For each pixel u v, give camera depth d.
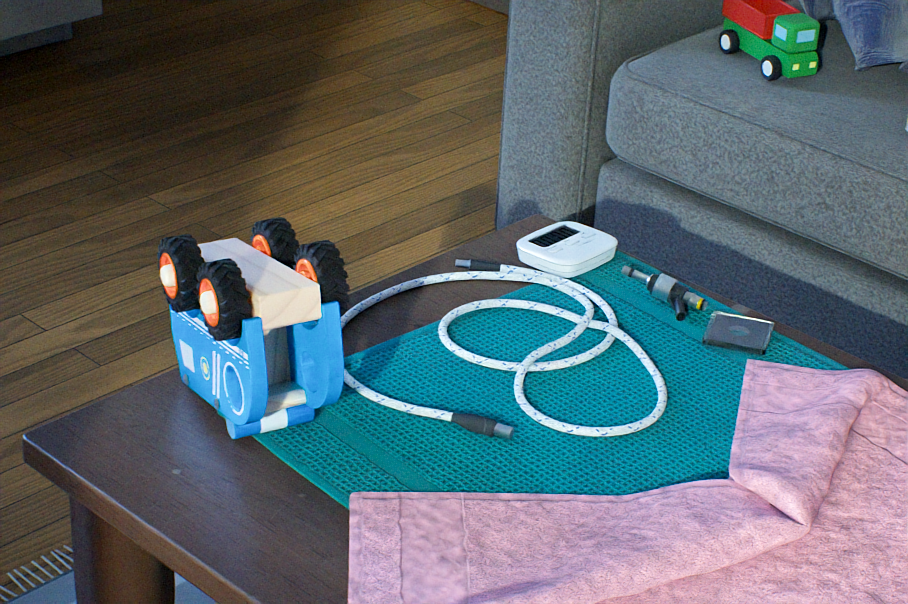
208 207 2.653
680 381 1.402
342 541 1.207
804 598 1.168
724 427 1.348
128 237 2.559
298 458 1.284
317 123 2.936
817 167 1.905
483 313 1.479
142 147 2.822
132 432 1.306
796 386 1.396
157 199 2.668
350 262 2.528
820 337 2.011
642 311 1.495
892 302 1.929
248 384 1.234
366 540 1.200
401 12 3.400
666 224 2.115
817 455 1.281
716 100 1.993
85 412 1.326
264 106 2.985
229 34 3.258
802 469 1.263
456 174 2.795
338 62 3.168
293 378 1.318
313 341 1.269
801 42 1.984
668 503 1.229
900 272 1.880
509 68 2.190
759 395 1.382
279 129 2.908
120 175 2.731
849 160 1.887
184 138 2.859
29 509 1.991
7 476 2.043
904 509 1.260
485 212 2.685
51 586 1.868
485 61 3.207
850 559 1.207
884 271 1.951
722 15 2.079
